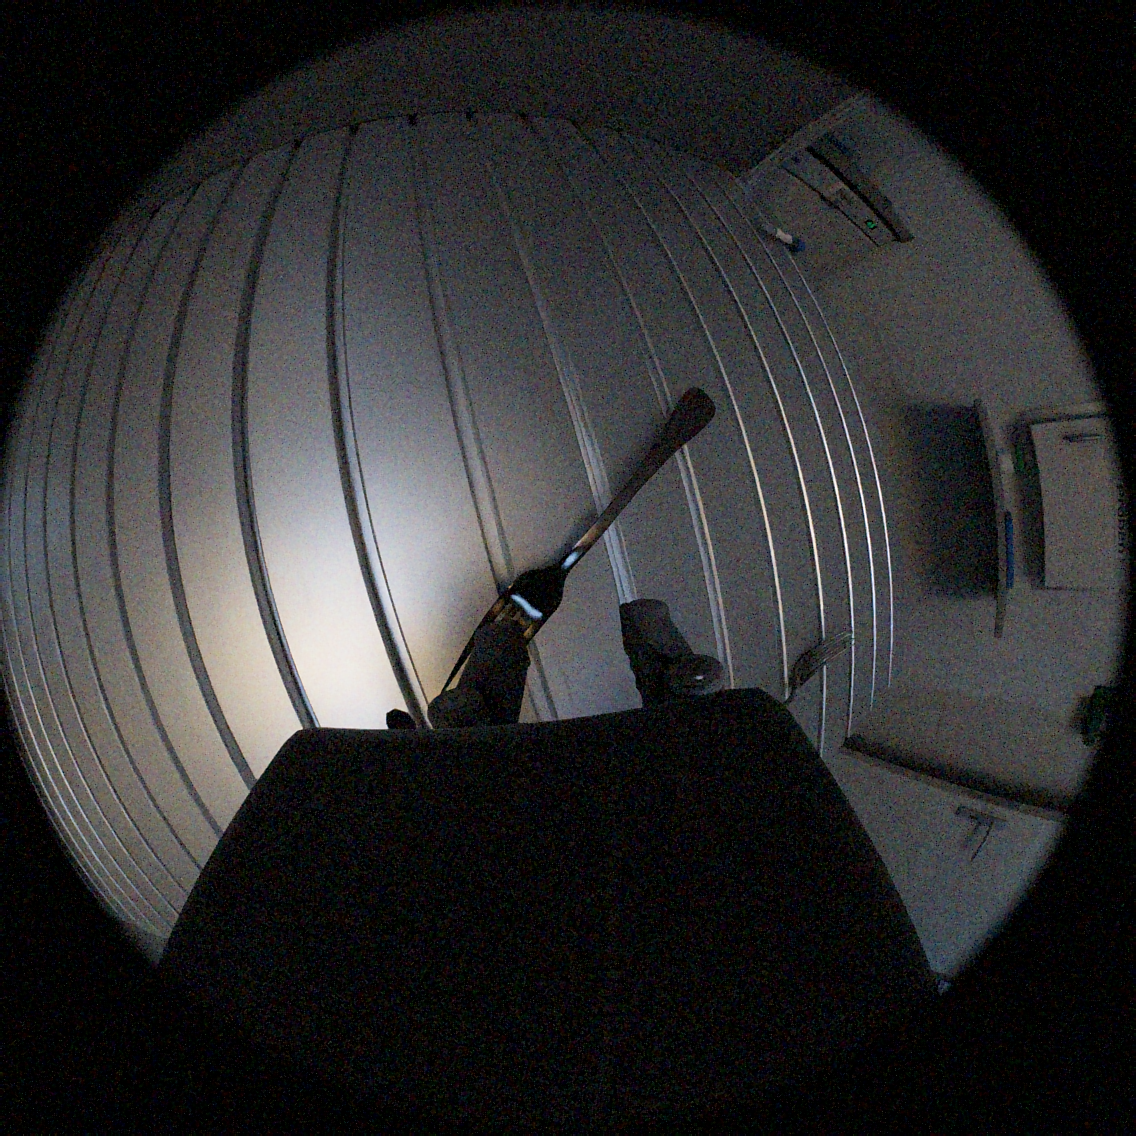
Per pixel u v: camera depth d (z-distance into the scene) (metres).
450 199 0.158
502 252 0.172
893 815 0.644
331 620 0.151
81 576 0.082
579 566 0.189
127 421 0.095
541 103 0.153
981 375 0.349
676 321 0.211
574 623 0.189
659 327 0.207
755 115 0.135
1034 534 0.311
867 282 0.536
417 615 0.164
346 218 0.136
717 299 0.226
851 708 0.293
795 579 0.246
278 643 0.147
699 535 0.223
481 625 0.171
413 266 0.155
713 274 0.227
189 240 0.084
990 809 0.288
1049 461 0.204
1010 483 0.363
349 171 0.136
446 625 0.168
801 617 0.250
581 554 0.172
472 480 0.183
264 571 0.148
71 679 0.069
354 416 0.152
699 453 0.214
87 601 0.085
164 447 0.115
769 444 0.237
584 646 0.191
